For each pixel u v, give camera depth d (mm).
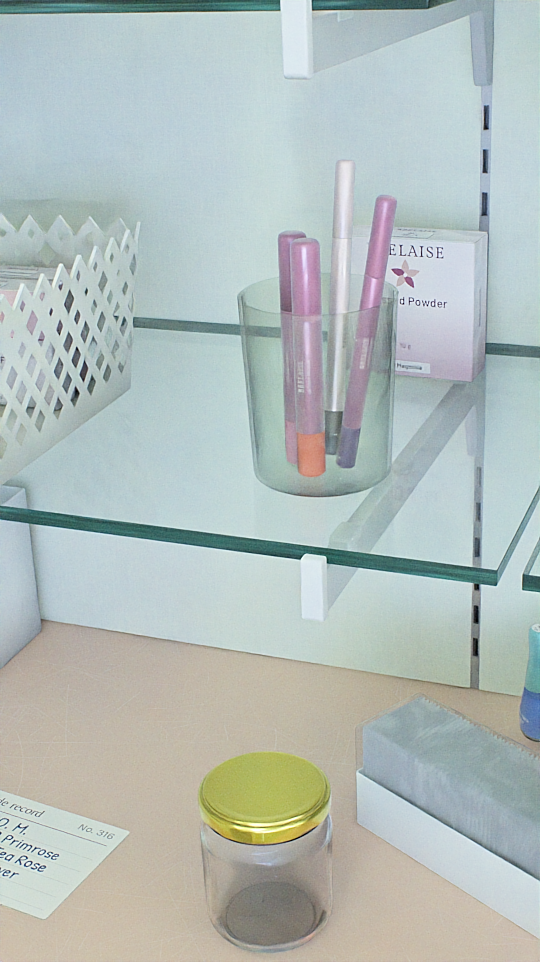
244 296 892
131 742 900
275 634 985
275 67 827
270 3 506
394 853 786
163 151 874
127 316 762
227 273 891
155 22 843
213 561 981
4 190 927
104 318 784
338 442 667
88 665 994
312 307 615
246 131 849
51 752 893
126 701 947
